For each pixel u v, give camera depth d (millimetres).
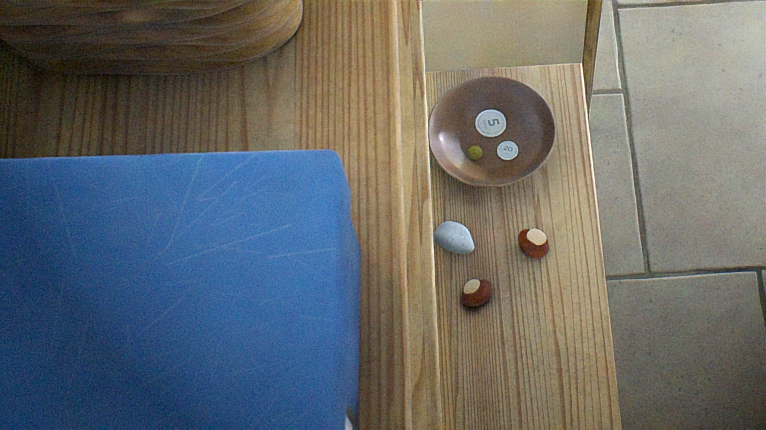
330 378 500
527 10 1738
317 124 677
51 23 611
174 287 517
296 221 529
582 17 1765
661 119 2389
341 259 534
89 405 496
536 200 1435
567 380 1345
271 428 492
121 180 538
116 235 527
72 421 494
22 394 499
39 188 537
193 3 596
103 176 539
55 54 644
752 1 2502
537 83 1501
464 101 1472
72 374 502
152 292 516
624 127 2383
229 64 683
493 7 1726
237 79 690
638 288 2244
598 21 1782
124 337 508
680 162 2350
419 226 1006
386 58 694
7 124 679
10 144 674
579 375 1347
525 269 1399
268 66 693
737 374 2175
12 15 593
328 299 514
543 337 1365
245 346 506
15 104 684
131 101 684
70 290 517
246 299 515
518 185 1444
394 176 663
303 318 510
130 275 520
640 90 2417
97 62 667
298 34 702
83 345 507
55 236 528
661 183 2332
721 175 2338
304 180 537
